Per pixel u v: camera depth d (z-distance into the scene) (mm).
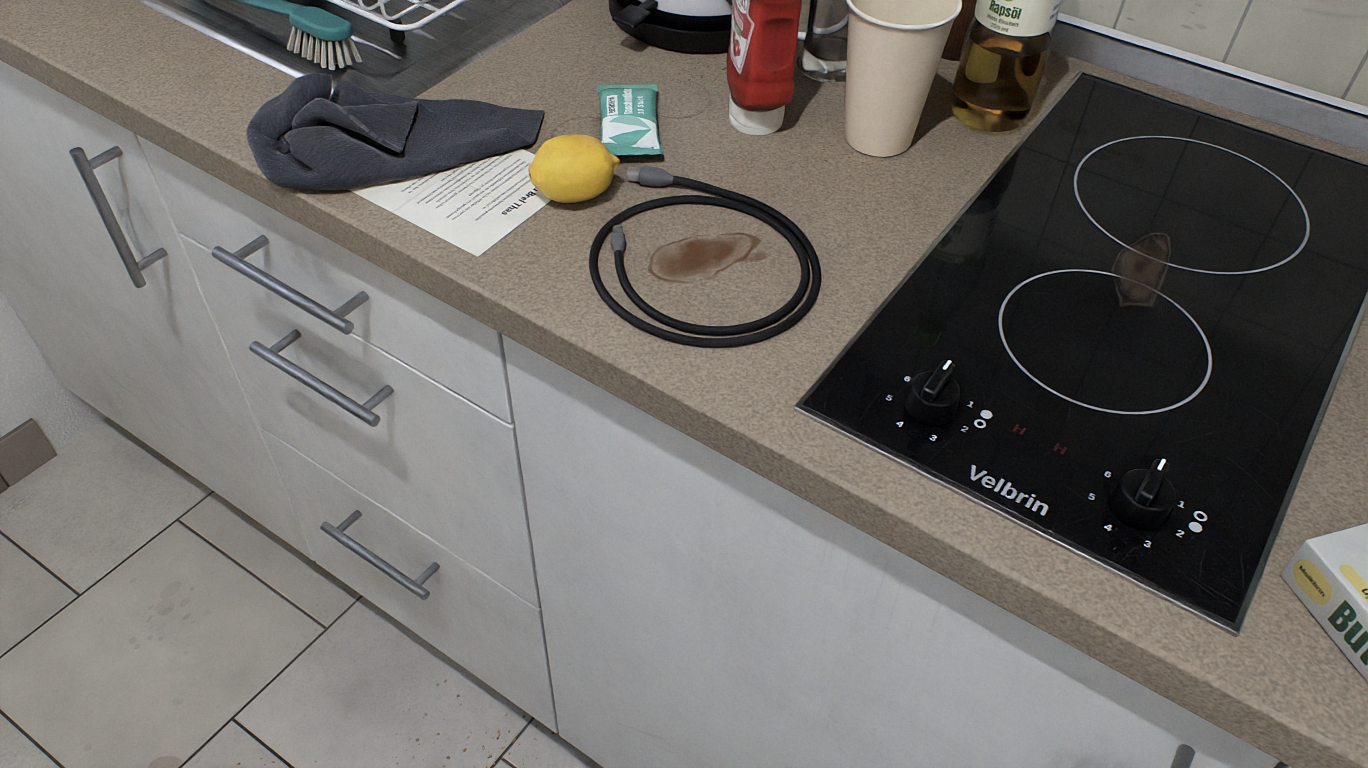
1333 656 601
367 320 969
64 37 1004
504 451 969
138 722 1506
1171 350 755
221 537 1716
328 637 1600
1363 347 769
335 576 1527
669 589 945
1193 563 634
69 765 1464
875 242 835
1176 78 989
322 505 1367
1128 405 718
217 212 1013
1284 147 926
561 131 926
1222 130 942
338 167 842
